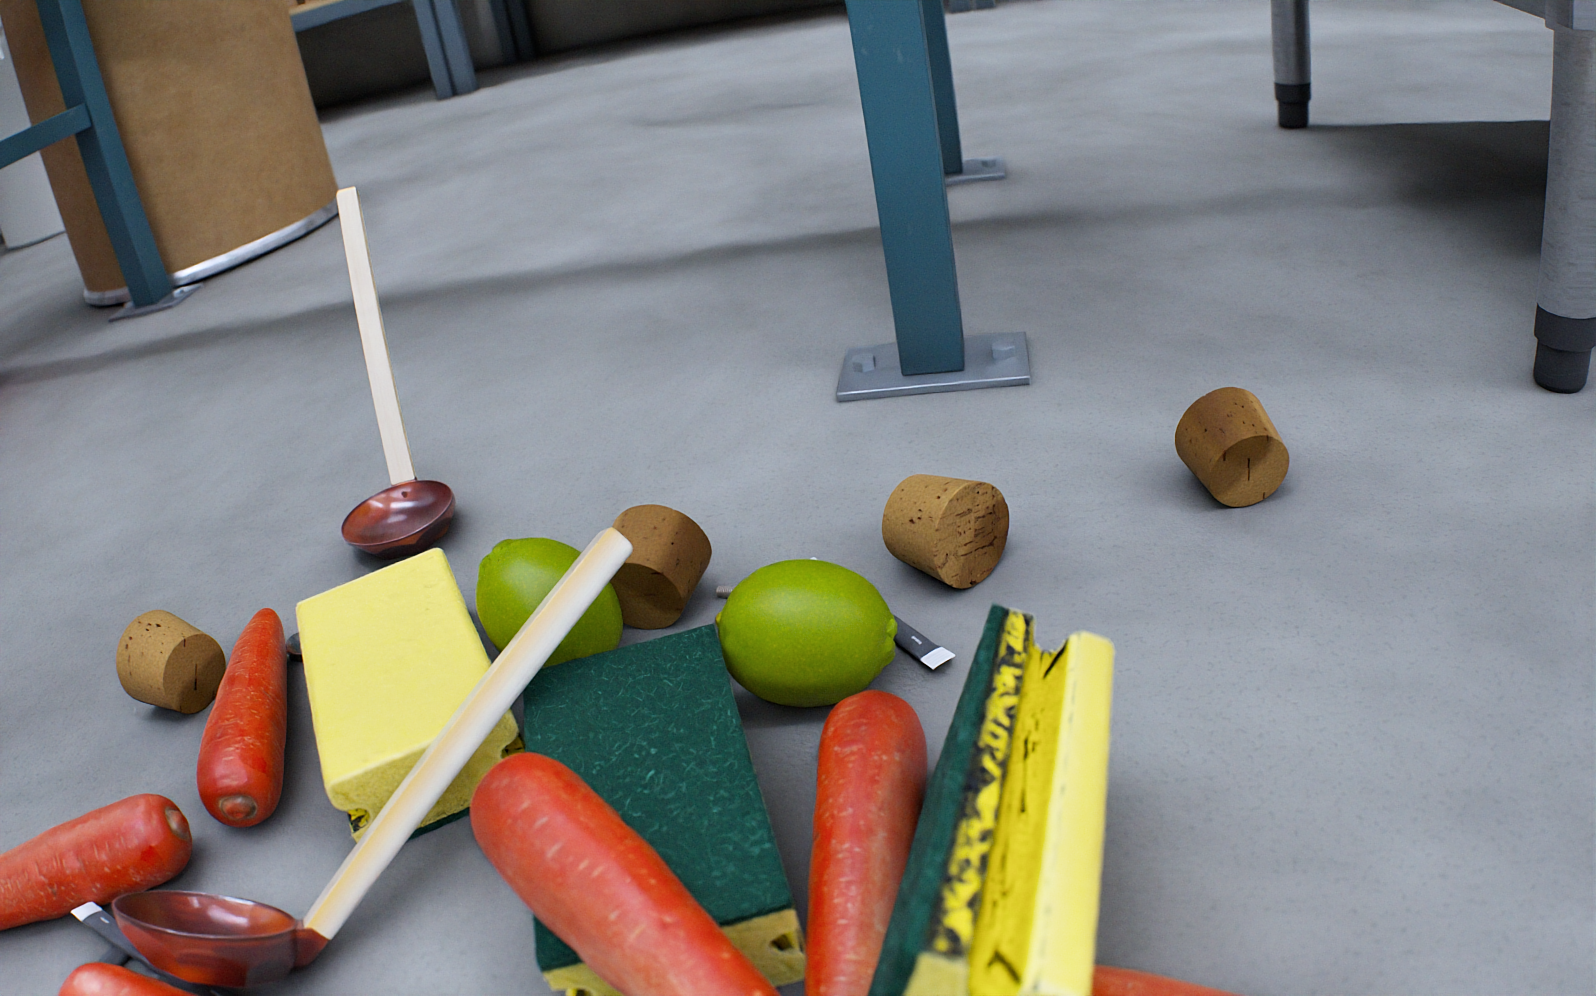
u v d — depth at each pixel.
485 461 0.715
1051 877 0.247
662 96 1.816
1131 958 0.332
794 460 0.649
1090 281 0.813
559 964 0.319
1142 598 0.488
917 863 0.277
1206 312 0.736
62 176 1.252
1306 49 1.059
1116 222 0.918
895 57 0.604
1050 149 1.147
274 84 1.345
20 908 0.383
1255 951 0.324
